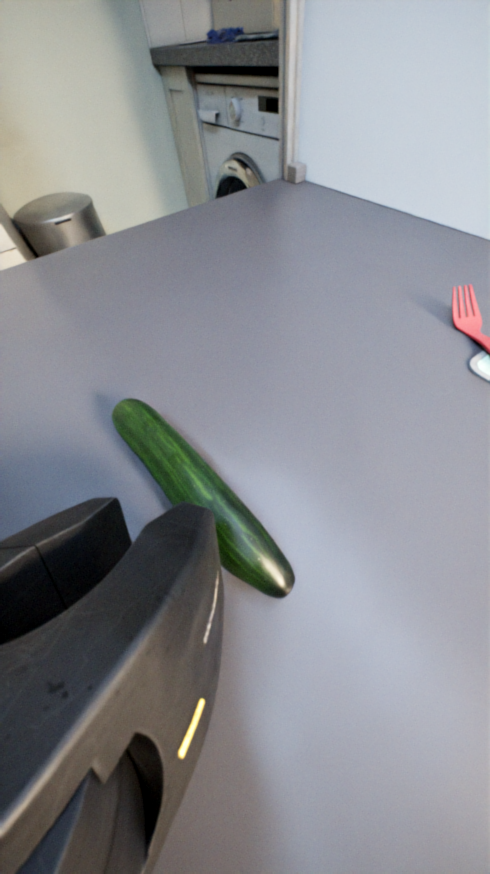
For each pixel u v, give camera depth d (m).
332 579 0.181
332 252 0.420
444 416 0.243
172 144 1.331
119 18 1.024
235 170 1.042
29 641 0.070
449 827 0.124
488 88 0.334
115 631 0.071
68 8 0.957
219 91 0.979
